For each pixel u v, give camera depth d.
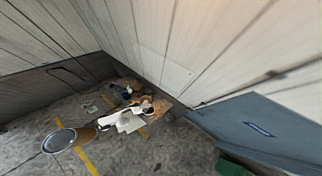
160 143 2.002
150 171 1.703
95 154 1.756
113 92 1.736
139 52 1.100
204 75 0.722
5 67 1.321
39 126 1.923
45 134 1.852
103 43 1.693
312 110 0.450
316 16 0.272
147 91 1.847
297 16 0.291
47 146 1.307
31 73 1.565
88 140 1.747
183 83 0.999
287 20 0.308
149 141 2.000
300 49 0.336
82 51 1.830
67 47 1.622
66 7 1.275
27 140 1.760
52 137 1.377
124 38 1.076
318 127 0.479
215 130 1.808
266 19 0.333
